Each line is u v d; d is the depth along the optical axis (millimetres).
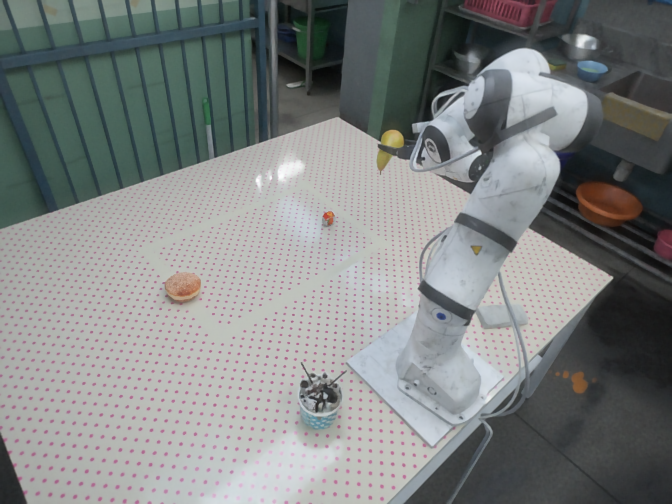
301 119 3633
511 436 1800
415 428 1036
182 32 1900
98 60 1811
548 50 2637
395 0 2699
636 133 2192
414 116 3377
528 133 732
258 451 984
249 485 932
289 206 1627
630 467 1746
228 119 2296
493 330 1277
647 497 1669
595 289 1428
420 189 1767
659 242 2431
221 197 1637
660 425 1885
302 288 1341
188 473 941
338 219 1593
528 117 718
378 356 1171
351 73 3394
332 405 982
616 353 2140
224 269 1375
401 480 961
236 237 1485
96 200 1573
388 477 964
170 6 1876
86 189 2060
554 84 730
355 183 1765
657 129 2079
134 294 1279
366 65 3250
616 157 2834
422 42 2995
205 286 1319
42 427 990
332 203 1658
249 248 1451
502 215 758
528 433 1815
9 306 1218
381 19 2996
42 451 953
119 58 1857
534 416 1871
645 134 2120
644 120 2105
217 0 1986
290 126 3535
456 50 3095
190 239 1462
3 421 993
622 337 2214
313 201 1660
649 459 1775
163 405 1045
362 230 1557
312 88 4083
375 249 1491
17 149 1796
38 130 1807
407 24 2817
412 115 3354
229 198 1636
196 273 1355
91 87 1847
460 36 3221
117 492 906
